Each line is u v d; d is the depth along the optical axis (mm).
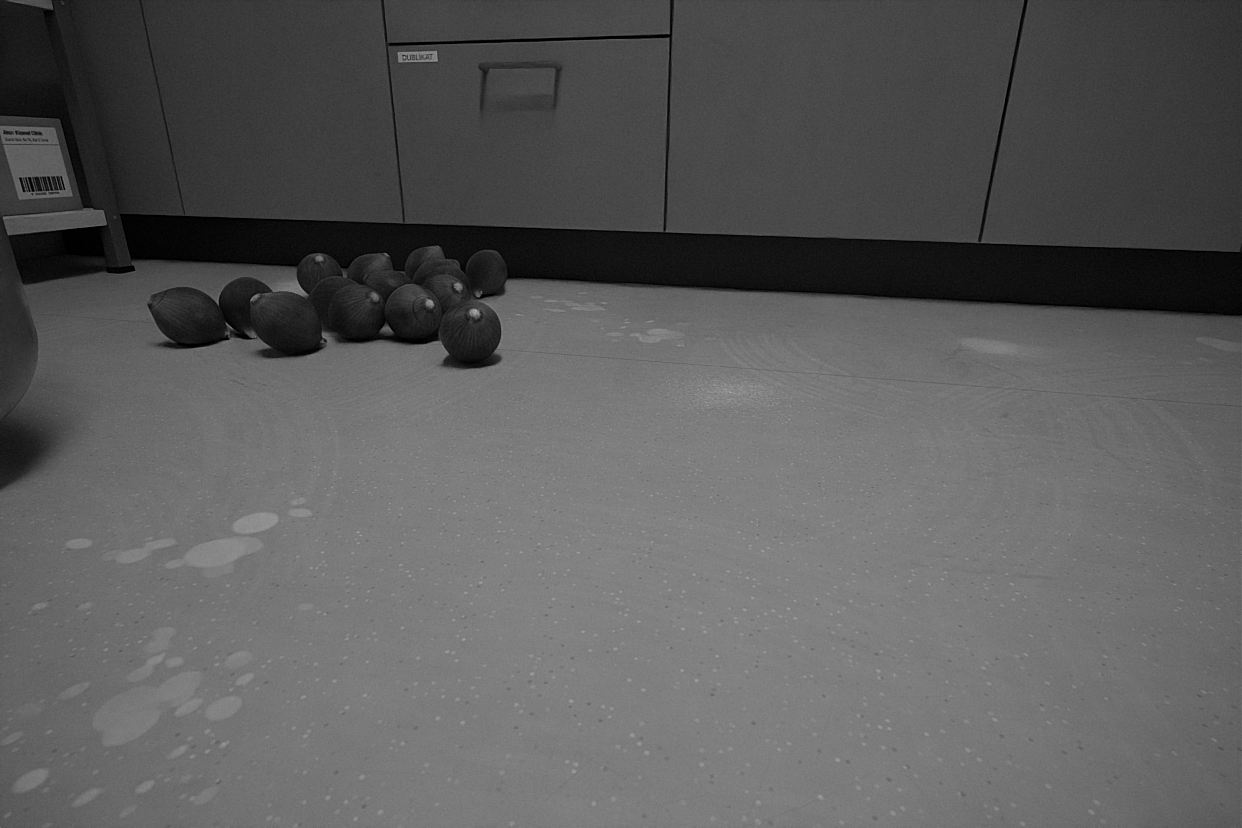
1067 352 844
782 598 374
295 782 263
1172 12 899
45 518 448
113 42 1279
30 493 481
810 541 429
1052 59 947
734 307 1076
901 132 1021
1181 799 259
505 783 263
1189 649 337
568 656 330
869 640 342
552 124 1139
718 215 1125
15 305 487
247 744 279
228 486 493
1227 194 952
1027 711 299
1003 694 308
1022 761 274
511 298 1129
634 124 1108
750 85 1048
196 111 1287
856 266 1163
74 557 406
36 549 414
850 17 987
